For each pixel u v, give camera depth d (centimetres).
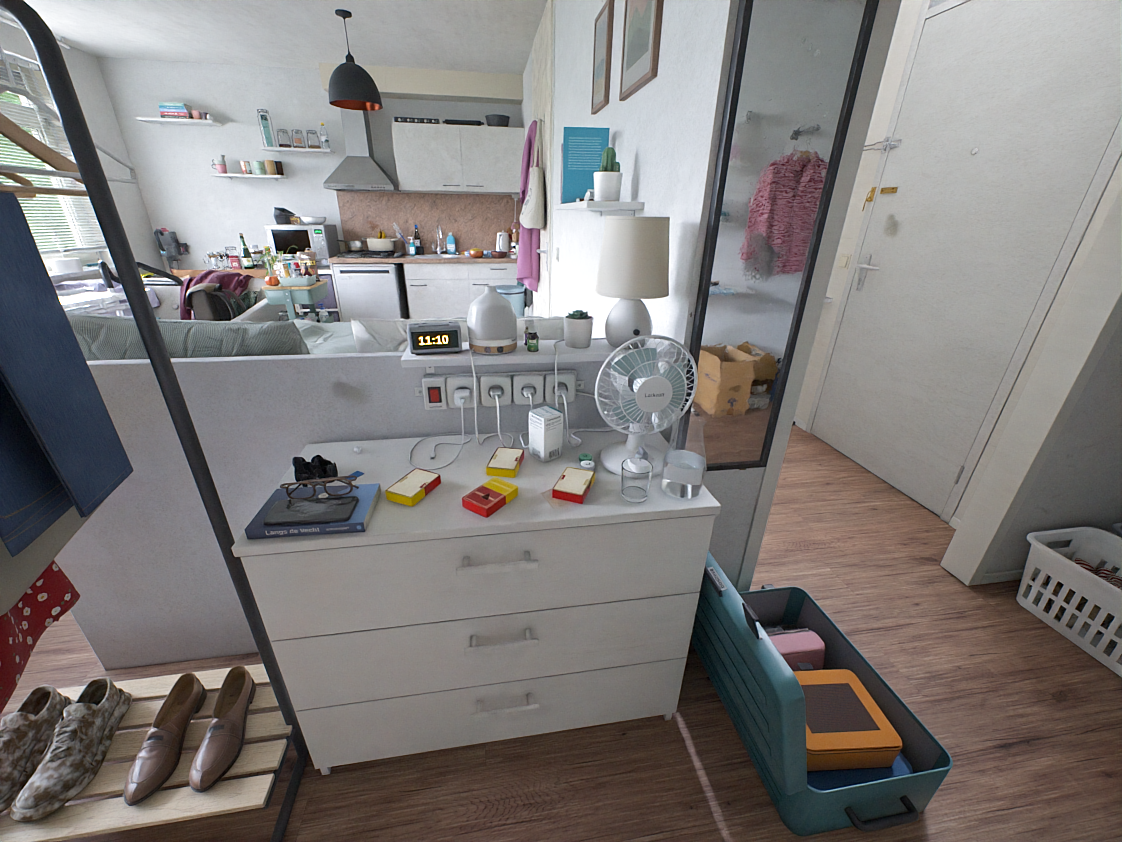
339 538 82.5
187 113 393.1
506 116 421.9
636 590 100.6
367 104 324.5
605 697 114.7
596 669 110.0
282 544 81.0
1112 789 112.7
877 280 241.2
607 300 180.9
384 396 116.1
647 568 98.3
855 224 253.6
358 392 114.6
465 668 102.4
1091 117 154.8
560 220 271.2
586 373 122.2
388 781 112.1
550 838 102.3
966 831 104.5
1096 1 152.0
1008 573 175.7
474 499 90.2
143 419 109.1
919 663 144.0
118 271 65.0
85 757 97.5
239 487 120.2
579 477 98.3
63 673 137.0
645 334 110.3
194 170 423.4
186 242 445.9
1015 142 176.8
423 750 112.1
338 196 449.5
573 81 218.5
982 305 191.5
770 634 136.3
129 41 346.1
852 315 258.7
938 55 203.8
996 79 182.0
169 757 99.2
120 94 393.3
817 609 141.2
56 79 55.7
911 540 199.4
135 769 96.4
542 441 106.1
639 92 135.2
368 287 435.7
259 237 453.9
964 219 196.7
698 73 100.1
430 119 410.0
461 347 106.8
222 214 441.0
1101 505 168.5
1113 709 131.2
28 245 70.3
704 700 132.0
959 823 105.9
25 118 333.5
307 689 97.4
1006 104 179.1
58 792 92.3
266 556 82.2
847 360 264.0
